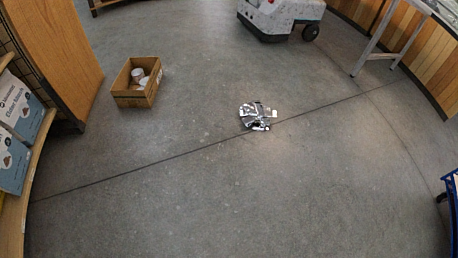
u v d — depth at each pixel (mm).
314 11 1086
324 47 1370
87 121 817
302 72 1125
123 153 742
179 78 1009
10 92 361
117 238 554
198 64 1087
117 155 734
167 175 708
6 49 321
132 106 868
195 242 582
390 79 1273
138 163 724
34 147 475
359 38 1665
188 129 830
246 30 1380
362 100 1045
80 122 729
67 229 530
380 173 760
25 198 374
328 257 557
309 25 1226
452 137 988
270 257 564
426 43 1017
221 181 712
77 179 652
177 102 912
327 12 2011
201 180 709
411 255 508
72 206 586
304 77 1098
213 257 557
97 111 854
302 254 568
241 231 613
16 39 317
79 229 542
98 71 919
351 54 1385
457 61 744
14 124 378
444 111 1038
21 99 409
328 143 839
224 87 988
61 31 538
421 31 1015
